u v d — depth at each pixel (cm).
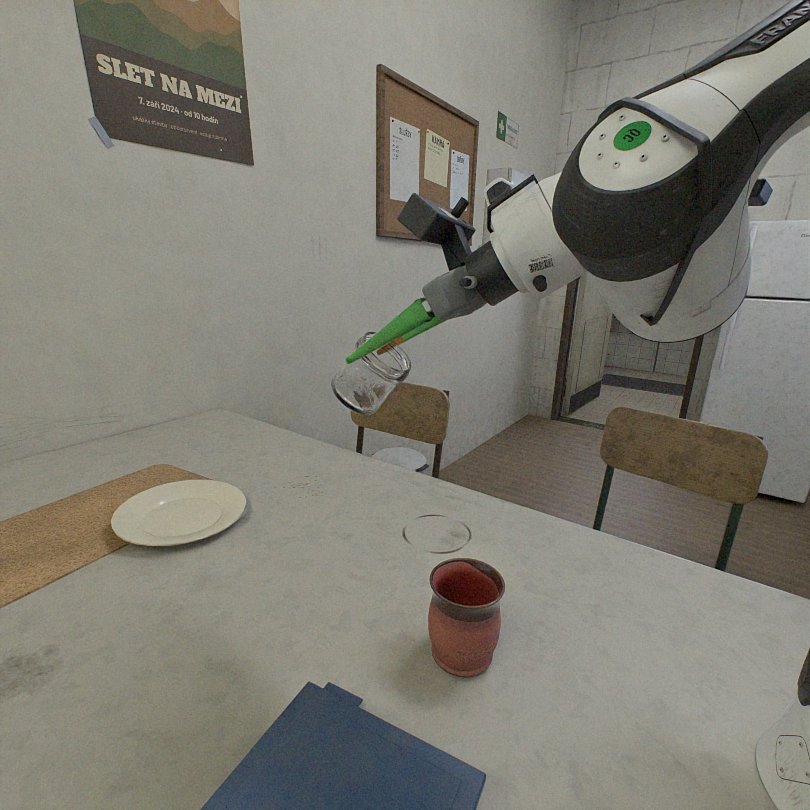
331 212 165.2
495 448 311.9
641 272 26.0
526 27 256.5
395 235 193.7
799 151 255.7
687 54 273.5
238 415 135.7
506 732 45.0
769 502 248.1
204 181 125.6
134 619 57.8
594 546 76.0
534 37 266.6
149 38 108.2
